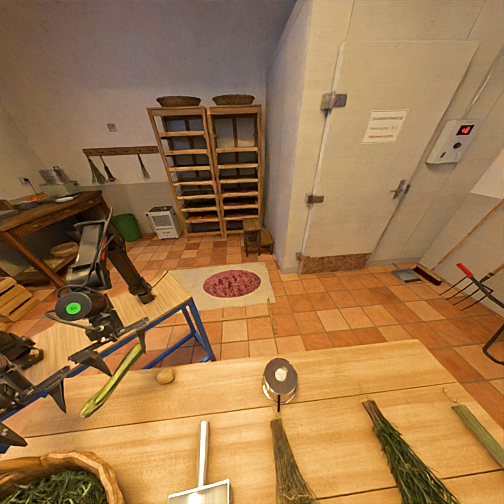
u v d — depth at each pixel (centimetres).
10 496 31.3
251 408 49.1
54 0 176.4
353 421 46.0
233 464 40.5
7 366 35.6
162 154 225.4
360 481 37.9
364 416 46.7
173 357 140.5
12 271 214.2
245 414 47.9
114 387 39.7
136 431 45.8
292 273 224.2
